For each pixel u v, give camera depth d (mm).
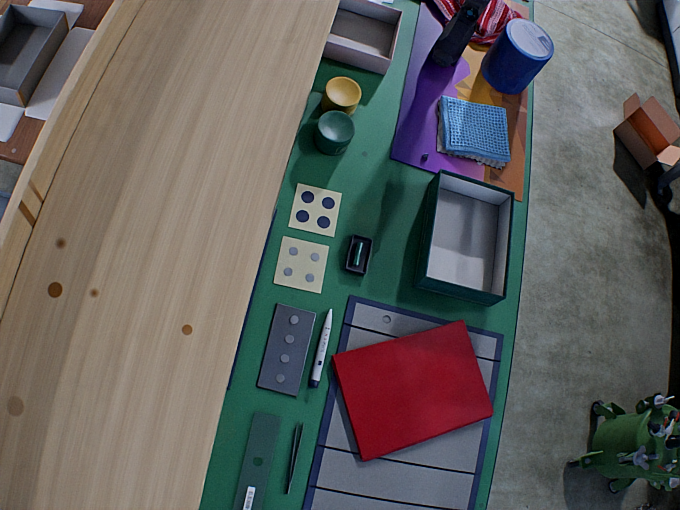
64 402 459
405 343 1008
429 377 998
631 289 2172
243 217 553
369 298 1033
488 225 1135
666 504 1903
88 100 554
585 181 2287
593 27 2667
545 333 2014
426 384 993
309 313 996
